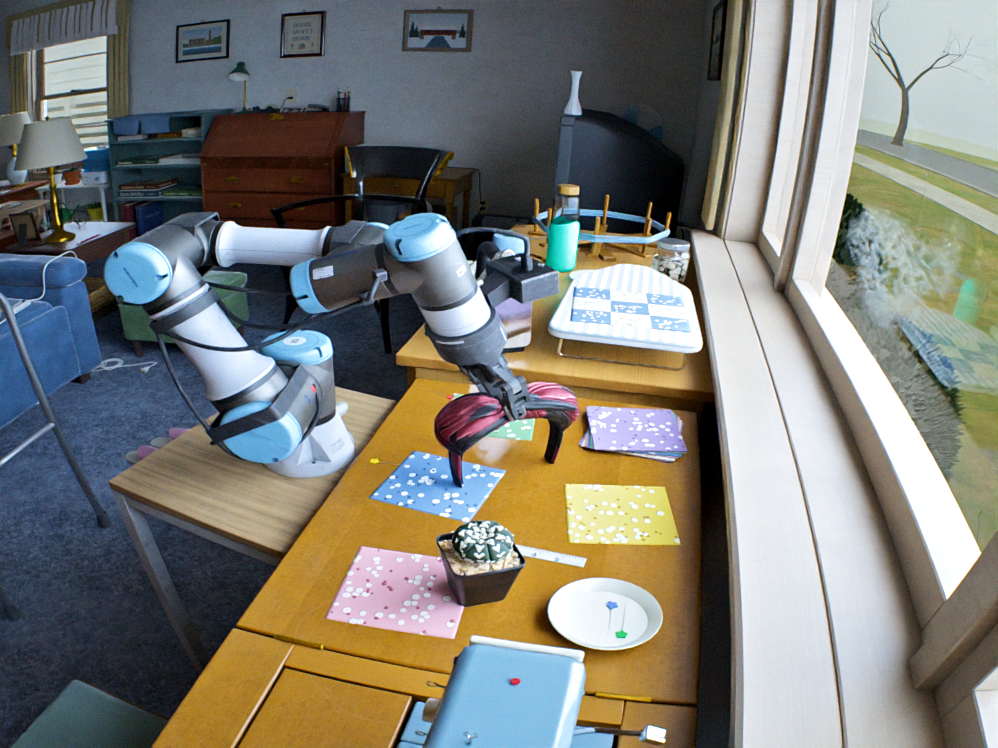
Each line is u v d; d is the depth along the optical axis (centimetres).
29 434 215.2
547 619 67.2
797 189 131.6
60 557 160.7
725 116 167.4
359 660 60.6
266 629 63.2
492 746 34.1
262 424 73.7
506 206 396.6
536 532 80.4
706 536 134.0
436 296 67.1
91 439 216.1
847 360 99.6
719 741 78.0
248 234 75.1
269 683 56.7
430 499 85.4
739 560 64.8
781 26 149.2
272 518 83.4
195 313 69.1
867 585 60.7
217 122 367.7
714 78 235.6
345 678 58.3
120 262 64.0
